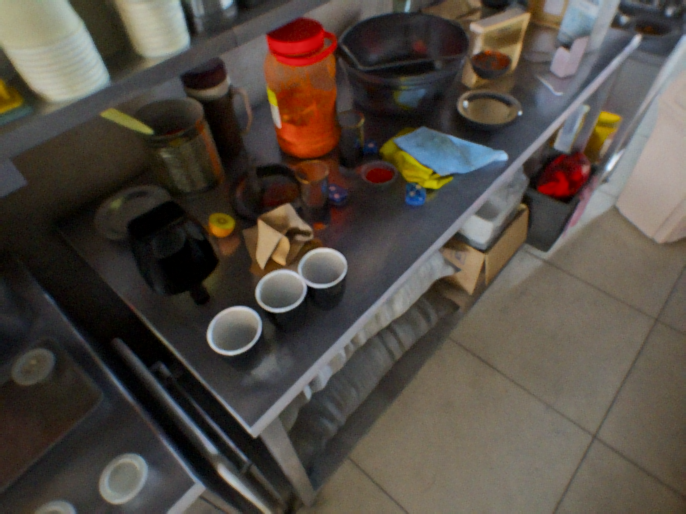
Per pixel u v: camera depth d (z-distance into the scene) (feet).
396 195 3.262
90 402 2.346
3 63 1.959
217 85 3.186
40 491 2.082
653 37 4.990
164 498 2.036
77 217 3.276
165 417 4.004
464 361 5.373
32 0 1.595
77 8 1.902
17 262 3.023
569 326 5.608
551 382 5.153
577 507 4.335
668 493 4.374
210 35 2.178
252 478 4.647
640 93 5.096
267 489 3.522
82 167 3.207
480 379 5.218
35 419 2.301
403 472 4.613
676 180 5.775
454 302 5.316
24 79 1.826
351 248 2.953
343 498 4.485
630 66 4.999
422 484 4.532
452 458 4.677
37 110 1.806
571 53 4.004
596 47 4.472
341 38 3.798
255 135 3.833
